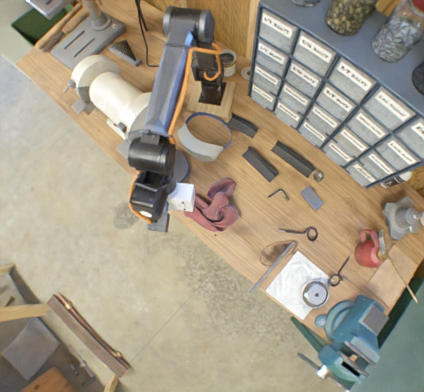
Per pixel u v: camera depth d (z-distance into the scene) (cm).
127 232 162.6
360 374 51.0
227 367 144.7
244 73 84.1
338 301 69.7
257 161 77.9
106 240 161.7
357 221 74.1
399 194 75.5
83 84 64.4
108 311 152.6
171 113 40.5
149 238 161.7
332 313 67.2
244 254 73.1
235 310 152.2
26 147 176.8
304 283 71.0
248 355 146.1
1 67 193.2
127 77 85.6
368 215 74.4
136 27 90.6
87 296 154.5
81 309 152.7
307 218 74.7
